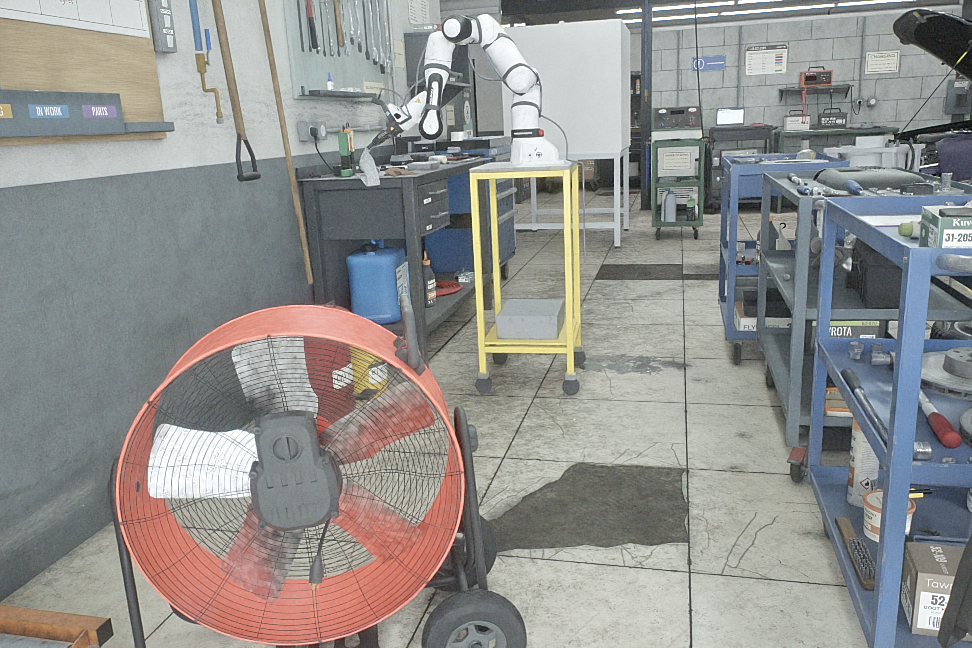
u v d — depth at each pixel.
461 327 4.351
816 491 1.970
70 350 2.158
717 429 2.781
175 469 1.551
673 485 2.387
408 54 4.756
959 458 1.371
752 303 3.631
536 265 6.095
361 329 1.555
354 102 4.028
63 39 2.100
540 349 3.172
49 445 2.091
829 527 1.799
